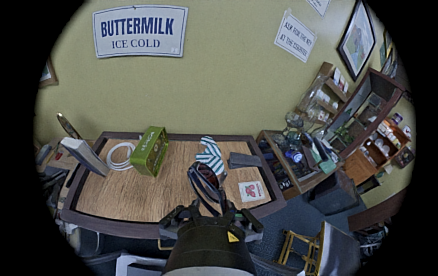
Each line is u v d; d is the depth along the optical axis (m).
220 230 0.069
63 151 0.244
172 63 0.312
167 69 0.322
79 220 0.106
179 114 0.475
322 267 0.240
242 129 0.656
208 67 0.356
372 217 0.540
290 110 0.626
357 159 1.537
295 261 0.601
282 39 0.310
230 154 0.476
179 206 0.136
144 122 0.451
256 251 0.706
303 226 0.938
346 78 0.496
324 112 0.705
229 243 0.055
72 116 0.263
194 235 0.061
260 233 0.093
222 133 0.641
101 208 0.177
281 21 0.257
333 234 0.412
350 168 1.682
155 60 0.286
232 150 0.539
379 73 0.327
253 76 0.418
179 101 0.428
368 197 1.197
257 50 0.338
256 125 0.658
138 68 0.283
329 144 0.839
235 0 0.200
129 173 0.302
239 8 0.221
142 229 0.193
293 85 0.487
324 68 0.397
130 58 0.249
